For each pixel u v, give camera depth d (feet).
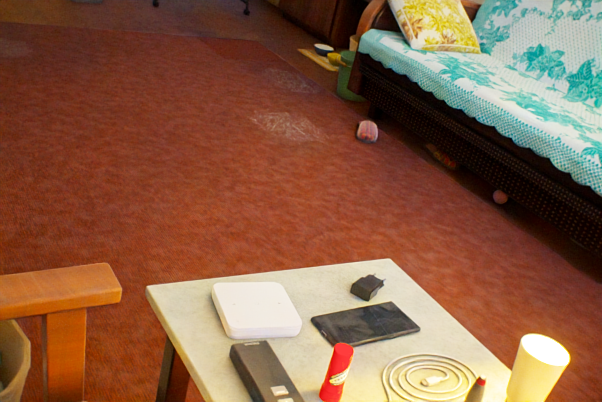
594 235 8.199
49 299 2.836
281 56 14.064
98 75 10.821
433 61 10.129
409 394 3.178
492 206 9.609
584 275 8.321
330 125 11.049
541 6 11.111
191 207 7.753
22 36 11.696
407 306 3.820
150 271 6.510
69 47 11.710
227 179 8.564
